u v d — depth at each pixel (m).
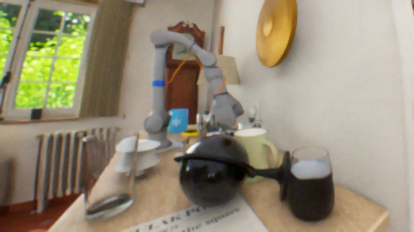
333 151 0.423
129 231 0.209
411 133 0.309
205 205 0.259
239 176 0.291
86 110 1.482
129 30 1.903
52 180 1.195
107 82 1.650
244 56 1.054
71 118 1.422
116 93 1.697
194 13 2.470
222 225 0.240
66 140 1.332
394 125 0.311
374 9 0.370
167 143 0.587
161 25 2.155
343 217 0.268
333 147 0.424
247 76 0.978
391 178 0.300
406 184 0.279
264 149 0.427
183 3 2.381
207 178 0.256
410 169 0.287
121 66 1.737
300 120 0.544
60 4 1.540
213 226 0.237
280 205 0.305
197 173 0.256
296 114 0.564
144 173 0.394
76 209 0.242
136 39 1.942
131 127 1.770
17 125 1.173
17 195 1.089
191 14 2.439
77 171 1.320
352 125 0.387
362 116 0.369
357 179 0.358
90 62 1.572
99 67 1.619
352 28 0.414
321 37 0.500
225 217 0.258
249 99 0.925
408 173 0.283
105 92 1.623
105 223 0.223
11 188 1.074
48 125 1.315
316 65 0.506
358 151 0.366
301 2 0.600
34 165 1.200
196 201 0.252
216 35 2.096
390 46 0.334
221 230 0.230
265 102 0.758
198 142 0.303
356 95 0.387
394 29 0.333
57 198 1.251
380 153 0.325
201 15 2.536
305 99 0.533
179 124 0.816
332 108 0.441
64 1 1.546
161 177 0.383
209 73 0.702
